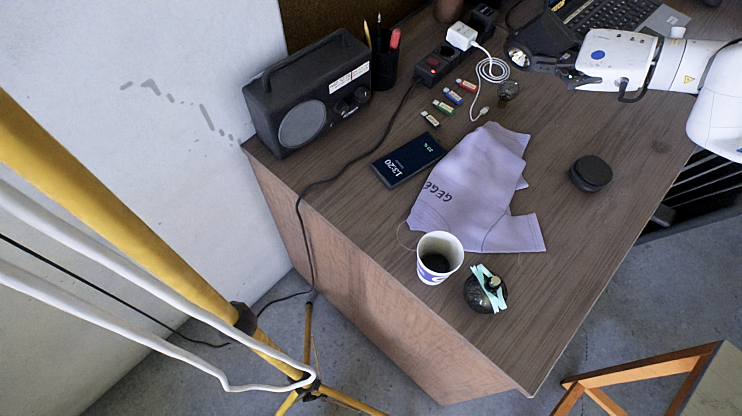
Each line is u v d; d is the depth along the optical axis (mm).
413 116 896
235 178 905
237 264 1161
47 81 498
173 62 612
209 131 756
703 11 1100
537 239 763
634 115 918
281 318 1425
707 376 727
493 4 1035
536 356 667
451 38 934
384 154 846
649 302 1496
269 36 724
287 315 1431
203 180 828
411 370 1239
